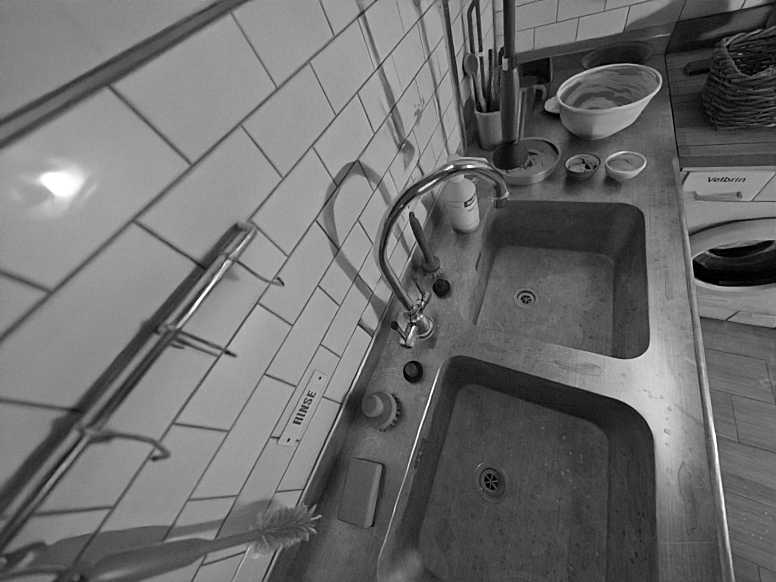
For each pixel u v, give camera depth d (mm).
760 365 1133
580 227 832
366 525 478
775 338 1166
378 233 428
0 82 187
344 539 502
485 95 1087
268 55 336
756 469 982
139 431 277
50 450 226
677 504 407
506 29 401
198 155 286
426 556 610
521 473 641
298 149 393
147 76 243
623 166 774
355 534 501
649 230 658
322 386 516
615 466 574
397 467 540
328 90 426
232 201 323
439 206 889
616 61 1016
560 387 557
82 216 222
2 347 197
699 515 395
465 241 810
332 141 448
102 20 223
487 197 885
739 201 820
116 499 269
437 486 674
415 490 585
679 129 804
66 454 210
